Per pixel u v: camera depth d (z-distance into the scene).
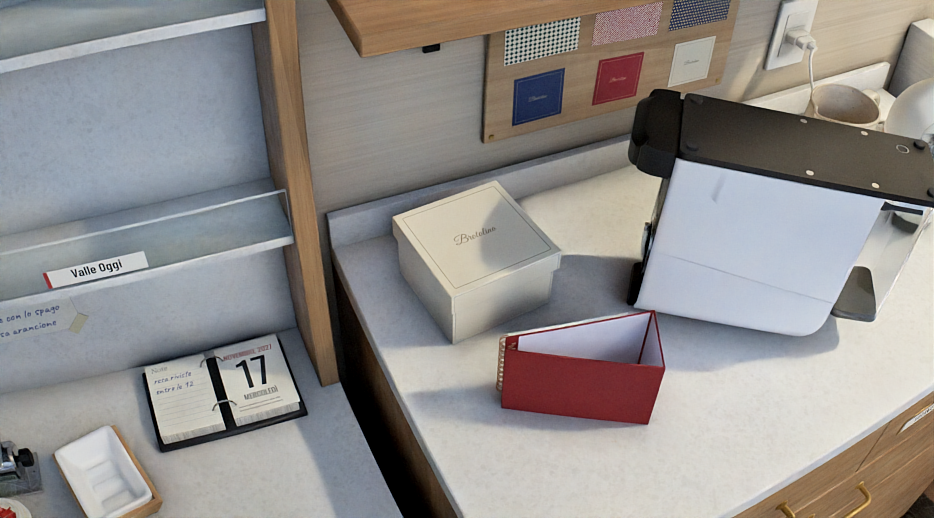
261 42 0.721
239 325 0.956
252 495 0.789
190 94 0.768
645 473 0.755
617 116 1.132
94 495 0.714
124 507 0.691
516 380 0.780
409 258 0.912
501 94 0.991
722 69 1.177
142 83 0.735
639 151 0.812
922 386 0.863
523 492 0.726
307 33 0.828
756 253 0.841
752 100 1.259
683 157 0.795
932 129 1.154
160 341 0.904
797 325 0.891
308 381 0.938
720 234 0.836
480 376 0.841
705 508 0.723
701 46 1.127
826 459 0.798
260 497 0.789
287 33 0.674
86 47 0.590
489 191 0.965
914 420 0.934
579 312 0.933
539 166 1.079
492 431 0.783
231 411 0.872
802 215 0.805
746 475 0.758
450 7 0.688
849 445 0.816
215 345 0.953
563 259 1.004
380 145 0.952
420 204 1.008
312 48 0.840
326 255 0.998
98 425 0.818
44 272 0.695
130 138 0.756
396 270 0.958
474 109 0.996
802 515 0.922
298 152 0.742
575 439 0.784
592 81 1.057
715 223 0.829
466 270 0.854
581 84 1.050
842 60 1.345
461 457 0.752
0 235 0.721
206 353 0.946
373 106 0.918
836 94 1.086
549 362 0.760
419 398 0.807
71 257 0.720
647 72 1.100
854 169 0.802
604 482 0.743
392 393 0.845
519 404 0.802
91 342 0.850
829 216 0.800
